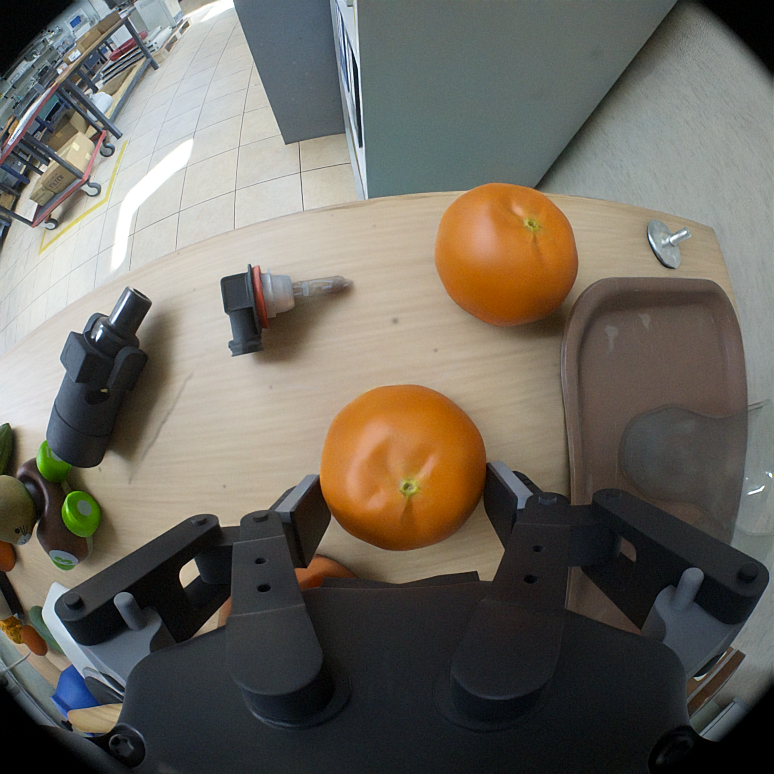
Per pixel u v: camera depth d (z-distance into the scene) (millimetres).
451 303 143
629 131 211
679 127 135
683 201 186
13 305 992
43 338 136
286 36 489
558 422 143
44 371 135
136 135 1052
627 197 273
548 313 110
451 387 142
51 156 514
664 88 116
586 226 147
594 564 61
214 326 140
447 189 467
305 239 142
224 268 141
